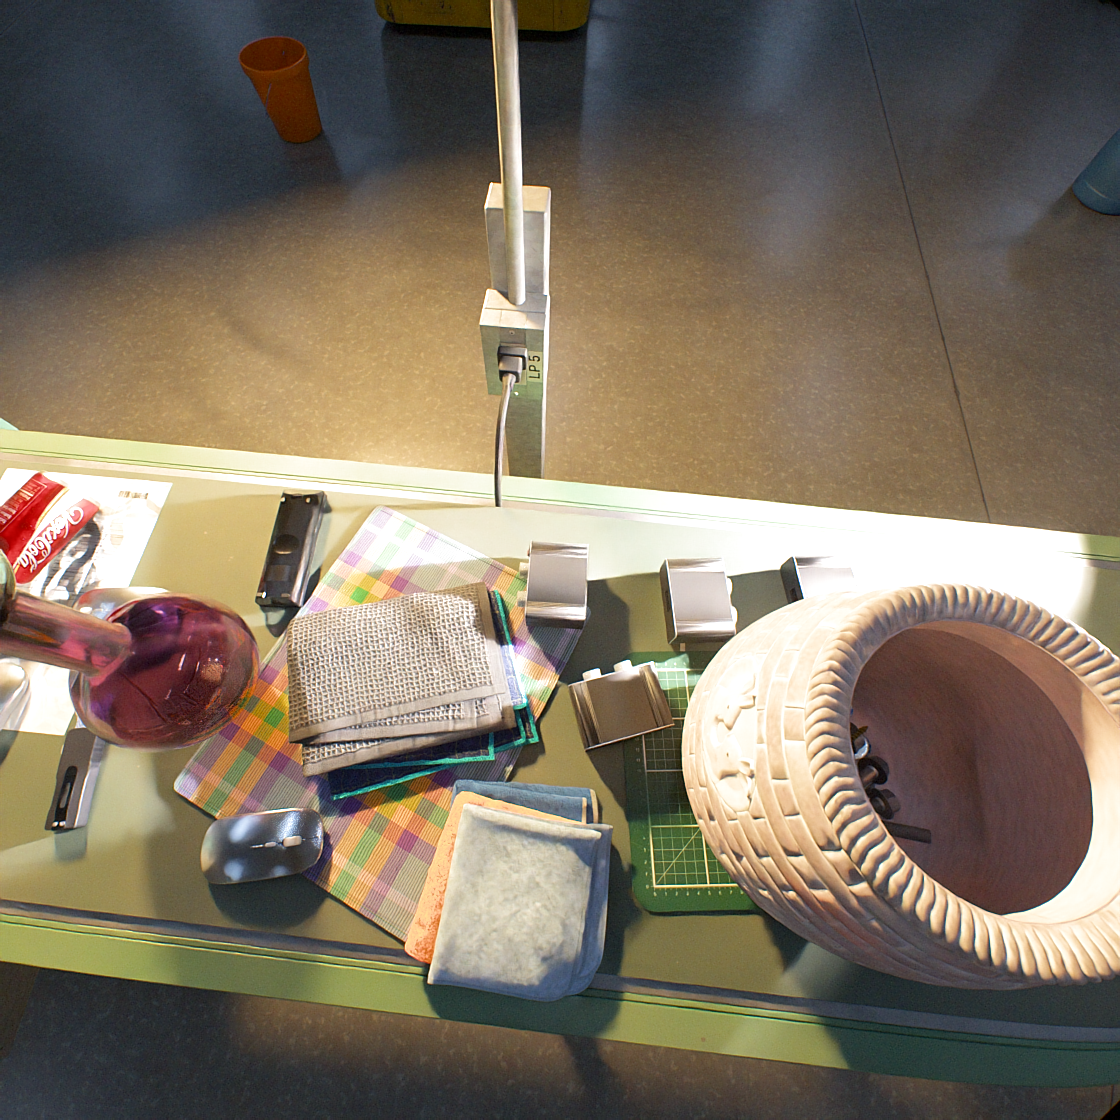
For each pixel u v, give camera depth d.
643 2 2.843
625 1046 1.119
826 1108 1.084
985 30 2.796
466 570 0.615
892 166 2.311
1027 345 1.912
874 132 2.408
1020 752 0.418
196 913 0.483
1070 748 0.370
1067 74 2.645
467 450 1.697
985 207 2.212
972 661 0.430
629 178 2.250
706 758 0.399
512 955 0.449
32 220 2.099
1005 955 0.256
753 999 0.467
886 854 0.274
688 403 1.783
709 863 0.503
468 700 0.536
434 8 2.554
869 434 1.746
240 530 0.634
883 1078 1.104
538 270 0.566
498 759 0.535
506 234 0.509
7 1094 1.066
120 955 0.473
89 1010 1.130
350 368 1.822
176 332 1.878
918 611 0.332
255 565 0.617
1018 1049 0.455
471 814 0.483
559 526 0.642
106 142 2.301
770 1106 1.085
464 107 2.437
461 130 2.367
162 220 2.107
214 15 2.733
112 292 1.950
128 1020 1.124
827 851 0.296
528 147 2.325
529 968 0.447
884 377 1.842
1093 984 0.471
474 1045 1.117
